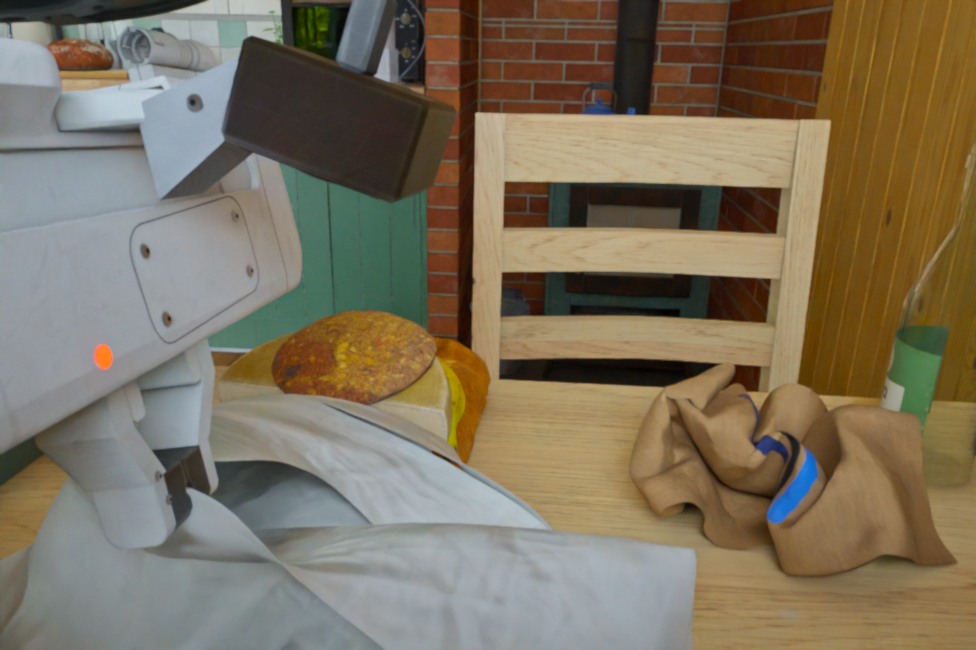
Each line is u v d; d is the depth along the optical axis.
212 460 0.223
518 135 0.880
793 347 0.925
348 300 2.497
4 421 0.137
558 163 0.895
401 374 0.415
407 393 0.418
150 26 2.811
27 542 0.415
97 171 0.177
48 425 0.150
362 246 2.430
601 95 2.771
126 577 0.341
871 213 1.430
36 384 0.145
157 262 0.192
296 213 2.410
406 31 2.364
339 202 2.387
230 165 0.193
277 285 0.263
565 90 2.776
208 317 0.213
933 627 0.366
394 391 0.410
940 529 0.442
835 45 1.646
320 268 2.466
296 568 0.202
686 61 2.710
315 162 0.162
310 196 2.387
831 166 1.638
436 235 2.344
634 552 0.248
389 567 0.216
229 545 0.213
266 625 0.303
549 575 0.232
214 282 0.219
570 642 0.224
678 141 0.890
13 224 0.149
